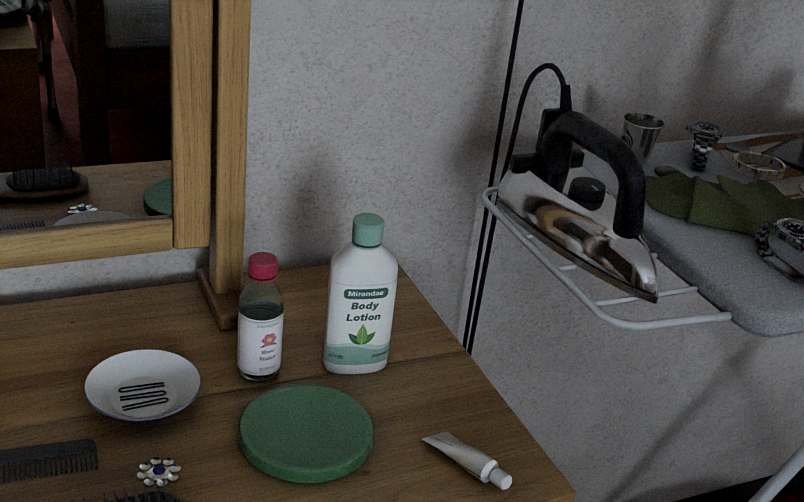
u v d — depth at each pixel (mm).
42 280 1088
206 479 854
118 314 1057
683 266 976
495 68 1185
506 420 967
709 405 1721
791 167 1203
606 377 1568
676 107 1334
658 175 1141
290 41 1062
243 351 963
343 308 962
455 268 1322
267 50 1056
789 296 923
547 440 1590
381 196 1214
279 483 859
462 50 1153
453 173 1240
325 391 957
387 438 925
